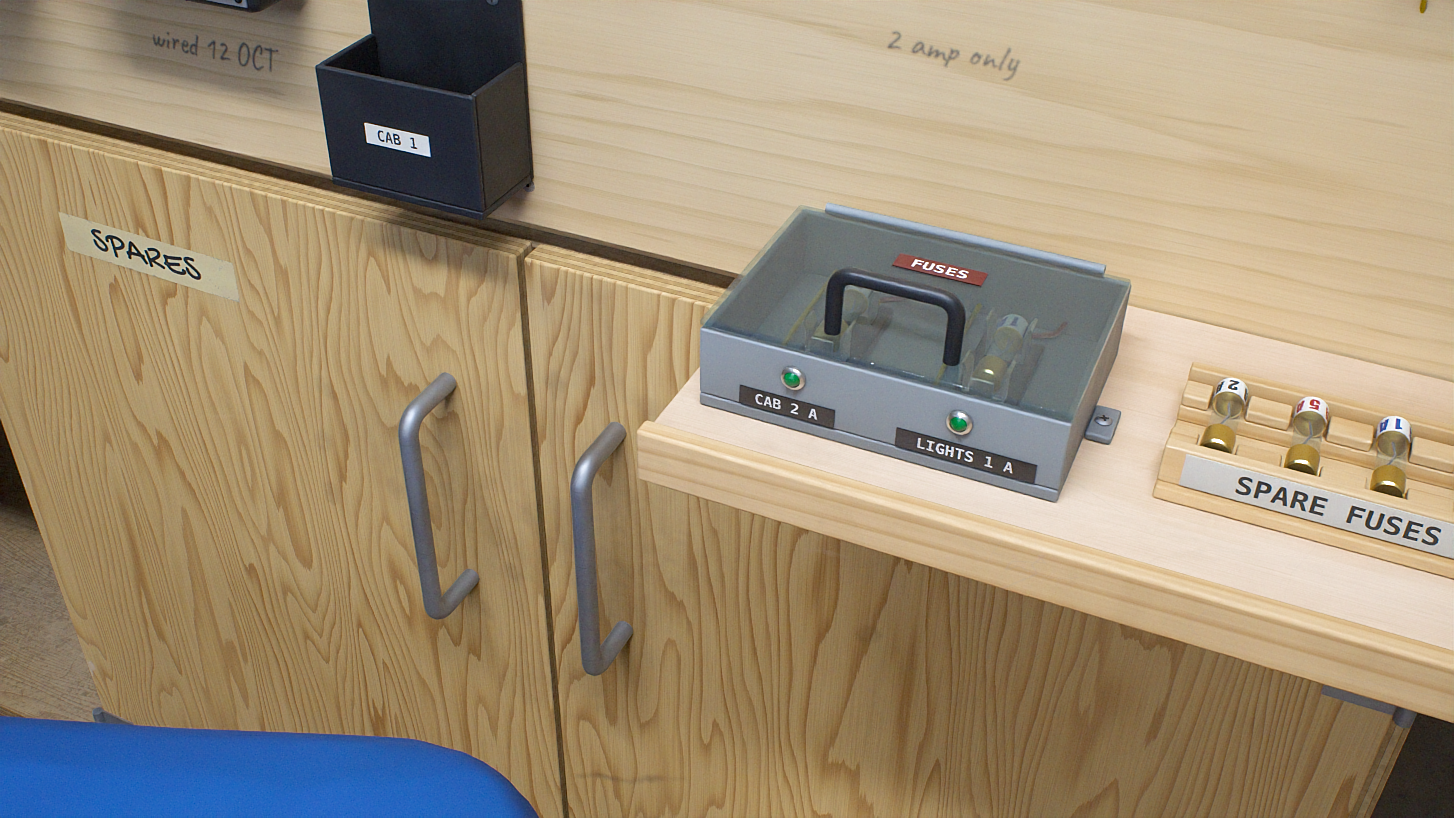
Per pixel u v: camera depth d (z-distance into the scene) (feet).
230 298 2.445
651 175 2.005
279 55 2.171
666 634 2.444
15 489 4.692
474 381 2.303
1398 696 1.323
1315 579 1.397
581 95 1.981
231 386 2.578
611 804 2.792
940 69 1.739
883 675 2.277
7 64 2.444
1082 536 1.445
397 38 2.045
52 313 2.692
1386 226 1.613
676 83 1.906
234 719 3.246
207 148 2.429
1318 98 1.569
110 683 3.413
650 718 2.590
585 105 1.987
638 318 2.087
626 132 1.983
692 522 2.270
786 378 1.530
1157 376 1.674
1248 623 1.350
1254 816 2.112
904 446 1.524
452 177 1.969
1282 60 1.563
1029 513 1.473
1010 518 1.466
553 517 2.402
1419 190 1.576
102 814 1.907
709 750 2.569
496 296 2.181
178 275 2.470
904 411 1.501
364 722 3.012
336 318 2.360
